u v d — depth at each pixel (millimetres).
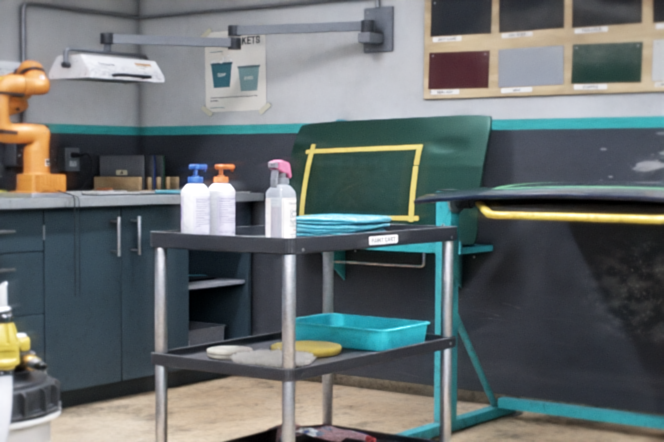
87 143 4968
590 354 4072
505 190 3242
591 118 4028
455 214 3784
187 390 4546
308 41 4665
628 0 3919
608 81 3971
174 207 4480
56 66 4370
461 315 4346
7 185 4667
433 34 4334
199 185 2818
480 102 4259
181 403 4298
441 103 4348
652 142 3913
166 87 5091
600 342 4050
